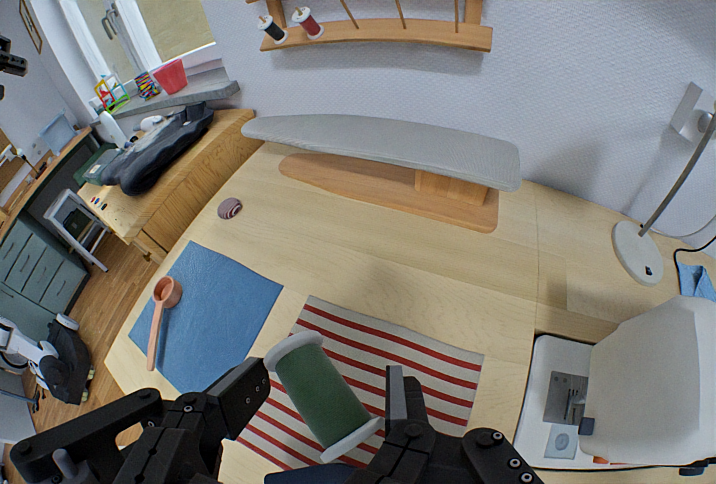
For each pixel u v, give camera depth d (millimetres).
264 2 313
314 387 85
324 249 367
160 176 417
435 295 308
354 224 388
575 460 150
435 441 53
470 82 333
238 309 320
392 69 368
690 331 62
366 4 284
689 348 58
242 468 194
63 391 612
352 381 256
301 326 299
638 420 73
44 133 796
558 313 265
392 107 433
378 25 288
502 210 376
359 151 331
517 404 213
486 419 210
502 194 397
